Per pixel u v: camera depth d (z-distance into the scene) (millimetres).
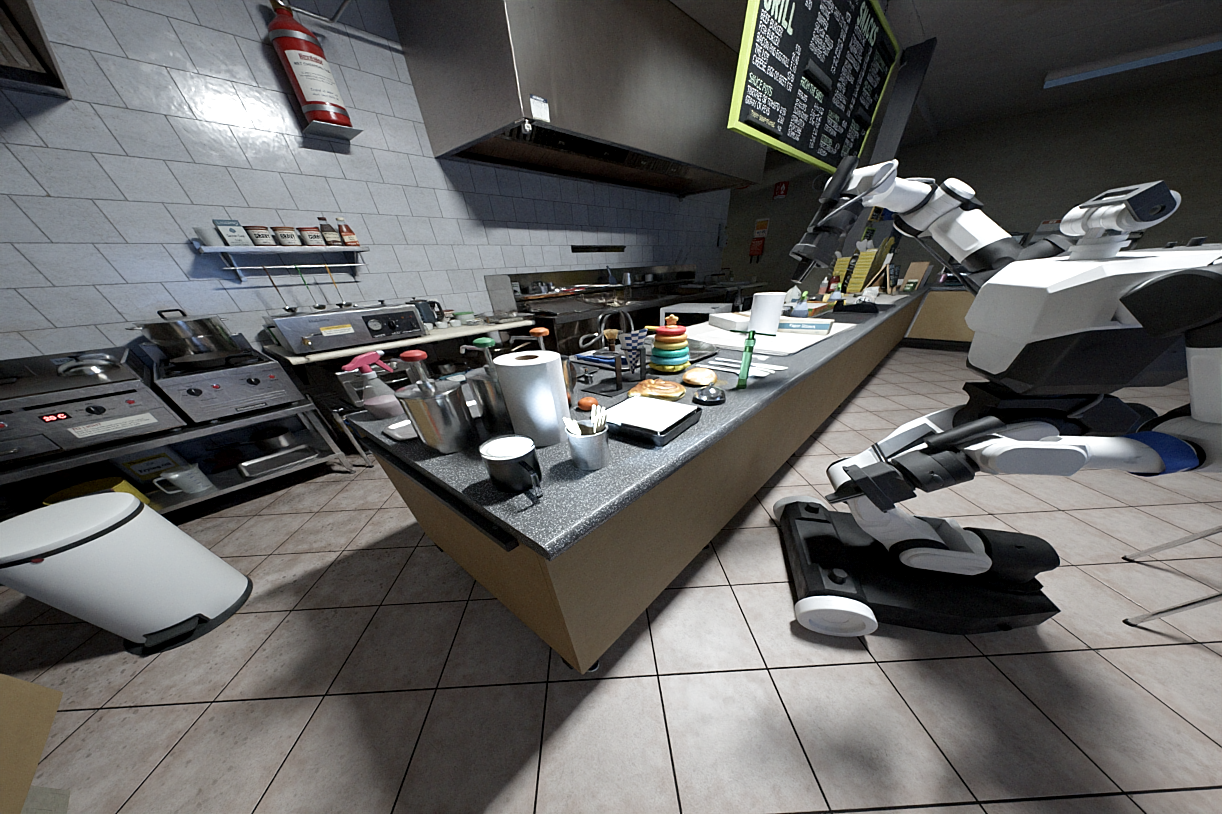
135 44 1413
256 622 1196
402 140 2114
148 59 1445
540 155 2644
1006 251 774
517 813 747
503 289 2716
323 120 1727
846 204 748
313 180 1916
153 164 1549
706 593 1221
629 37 1943
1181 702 874
